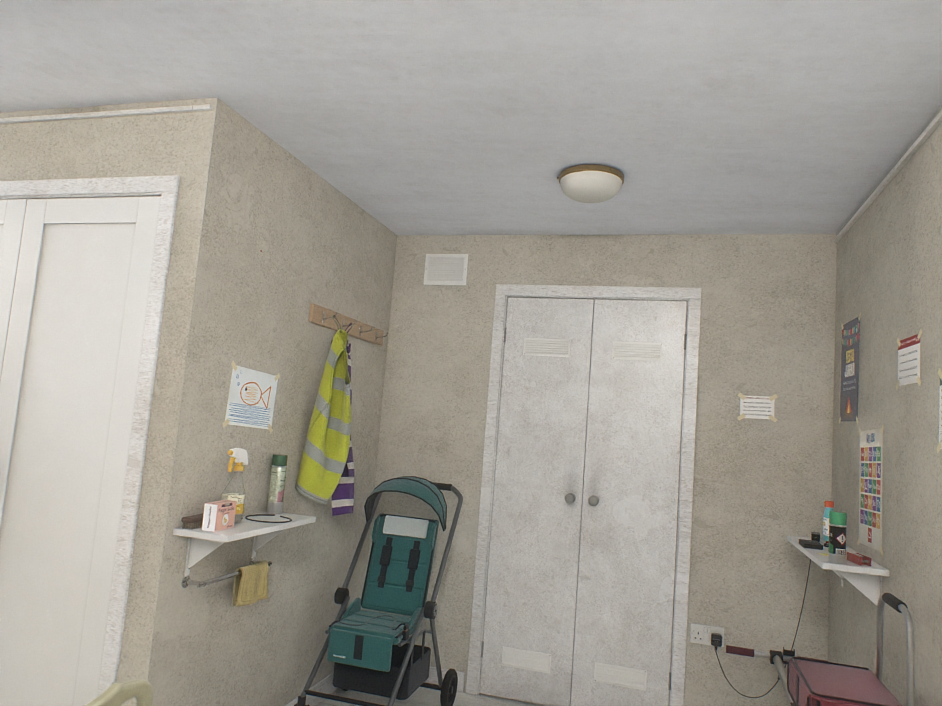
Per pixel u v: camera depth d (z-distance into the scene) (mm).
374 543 3284
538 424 3470
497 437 3526
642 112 2157
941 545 1840
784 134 2232
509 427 3508
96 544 2200
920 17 1590
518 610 3386
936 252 1972
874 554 2412
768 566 3105
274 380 2686
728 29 1693
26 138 2493
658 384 3333
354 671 2947
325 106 2286
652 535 3258
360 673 2939
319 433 2854
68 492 2263
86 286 2346
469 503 3515
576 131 2328
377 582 3206
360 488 3497
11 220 2465
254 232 2517
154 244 2280
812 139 2252
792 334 3194
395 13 1733
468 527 3502
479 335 3609
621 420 3361
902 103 1980
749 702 3060
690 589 3182
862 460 2609
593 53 1845
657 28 1711
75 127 2436
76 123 2436
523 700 3328
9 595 2278
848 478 2799
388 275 3717
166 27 1880
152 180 2296
